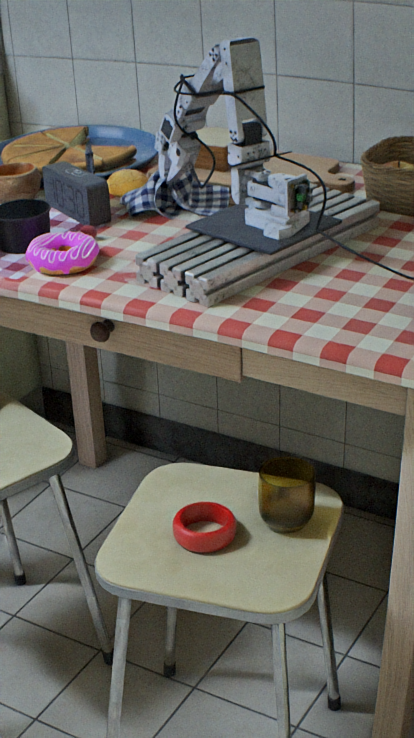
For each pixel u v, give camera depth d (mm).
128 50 2000
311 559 1443
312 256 1503
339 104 1822
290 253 1477
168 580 1434
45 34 2083
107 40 2013
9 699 1924
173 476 1628
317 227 1438
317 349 1288
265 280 1454
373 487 2231
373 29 1705
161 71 1987
